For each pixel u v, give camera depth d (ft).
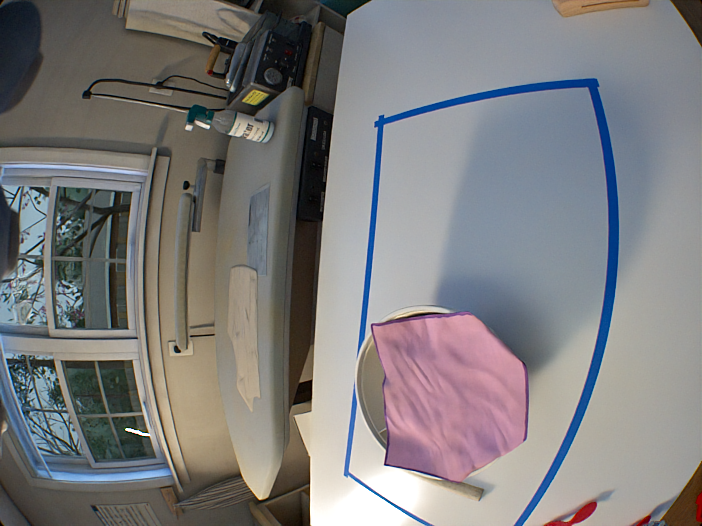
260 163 2.307
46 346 1.944
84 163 2.164
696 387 0.329
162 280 3.160
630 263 0.693
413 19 1.450
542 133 0.962
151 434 3.067
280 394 2.119
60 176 2.072
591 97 0.744
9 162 1.203
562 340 0.903
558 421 0.848
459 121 1.278
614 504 0.452
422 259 1.453
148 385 2.832
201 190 2.775
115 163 2.492
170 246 3.216
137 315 3.060
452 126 1.311
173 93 2.891
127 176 2.812
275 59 2.430
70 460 1.858
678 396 0.405
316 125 2.259
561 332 0.911
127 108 2.461
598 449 0.657
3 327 1.389
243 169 2.621
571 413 0.811
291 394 2.479
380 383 1.320
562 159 0.906
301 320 2.588
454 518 1.107
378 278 1.674
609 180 0.750
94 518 1.552
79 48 1.532
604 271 0.784
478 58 1.150
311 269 2.692
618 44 0.529
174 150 3.088
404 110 1.544
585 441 0.721
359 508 1.687
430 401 0.997
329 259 2.016
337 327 1.932
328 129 2.356
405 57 1.523
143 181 2.996
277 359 2.092
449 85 1.304
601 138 0.750
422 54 1.422
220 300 2.996
